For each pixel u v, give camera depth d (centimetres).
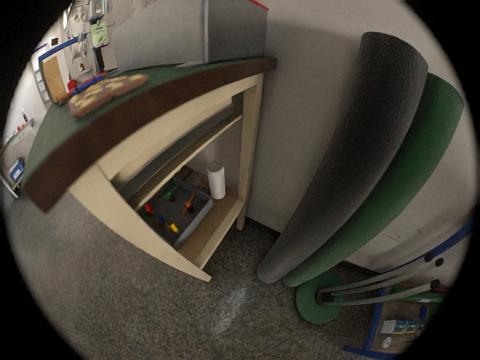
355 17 14.2
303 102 35.2
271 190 65.0
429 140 12.7
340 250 37.2
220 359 41.0
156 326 49.4
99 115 6.9
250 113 37.3
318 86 30.4
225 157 66.2
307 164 47.3
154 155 21.0
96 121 6.8
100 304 47.6
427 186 23.9
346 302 40.0
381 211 24.9
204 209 58.2
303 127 40.0
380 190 25.1
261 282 72.5
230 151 62.1
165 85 10.6
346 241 34.9
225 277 74.0
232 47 17.7
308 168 48.1
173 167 24.8
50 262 48.8
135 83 9.3
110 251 73.8
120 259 71.9
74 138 5.7
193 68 14.1
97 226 83.6
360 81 17.0
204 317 57.6
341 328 47.7
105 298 51.7
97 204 10.3
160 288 65.4
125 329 42.5
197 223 57.1
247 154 47.5
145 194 20.8
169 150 22.9
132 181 18.2
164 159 22.6
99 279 58.7
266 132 47.7
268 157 54.1
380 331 28.6
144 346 38.5
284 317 58.1
